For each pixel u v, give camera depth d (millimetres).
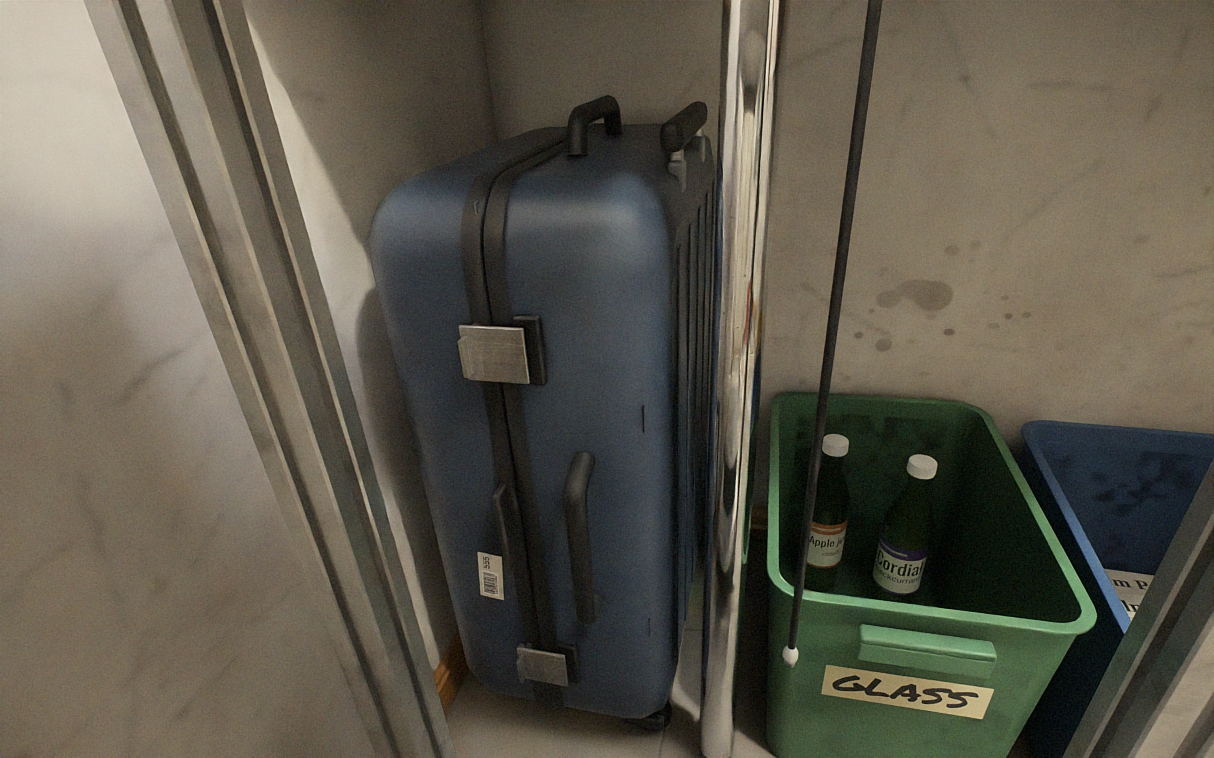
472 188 489
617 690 702
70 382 363
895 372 902
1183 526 277
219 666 483
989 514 787
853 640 616
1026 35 684
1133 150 710
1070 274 786
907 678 625
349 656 424
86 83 359
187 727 459
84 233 364
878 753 699
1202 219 725
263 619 523
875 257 832
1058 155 729
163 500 426
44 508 355
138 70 253
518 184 488
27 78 331
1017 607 687
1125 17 657
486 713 830
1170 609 285
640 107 813
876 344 889
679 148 524
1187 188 715
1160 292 772
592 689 712
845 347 902
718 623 623
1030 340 836
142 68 253
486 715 828
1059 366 843
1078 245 769
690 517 792
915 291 841
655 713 772
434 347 535
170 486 430
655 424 536
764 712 809
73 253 360
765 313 474
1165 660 282
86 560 380
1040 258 786
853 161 354
